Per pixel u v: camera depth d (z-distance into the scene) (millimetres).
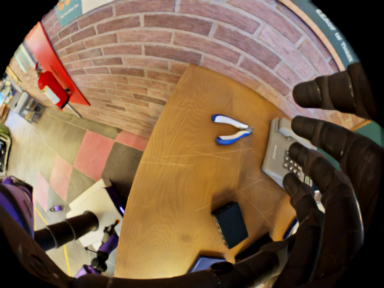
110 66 355
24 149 657
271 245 65
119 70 382
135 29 188
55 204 761
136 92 533
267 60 197
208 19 143
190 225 200
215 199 219
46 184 774
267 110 314
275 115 318
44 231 154
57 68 249
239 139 261
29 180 624
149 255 169
